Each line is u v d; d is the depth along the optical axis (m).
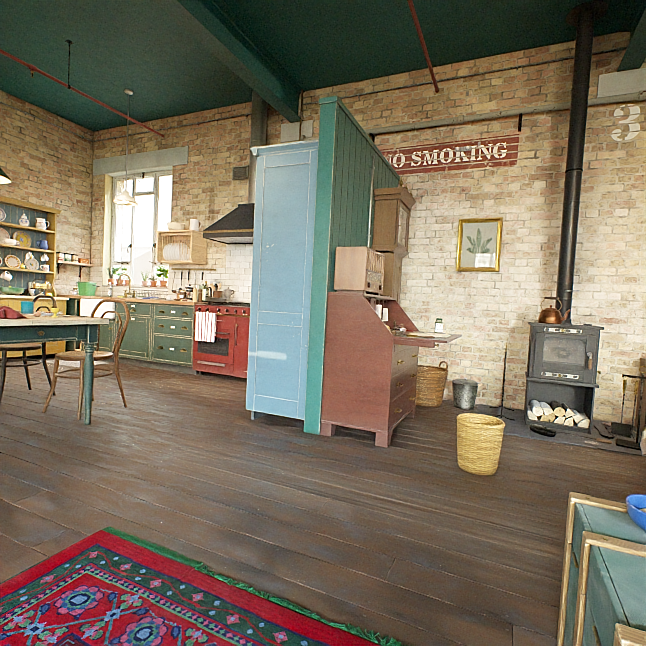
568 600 1.072
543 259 3.905
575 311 3.804
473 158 4.141
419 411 3.763
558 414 3.383
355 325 2.817
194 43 4.102
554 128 3.843
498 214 4.058
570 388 3.598
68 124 6.091
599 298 3.724
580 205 3.772
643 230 3.580
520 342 4.003
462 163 4.186
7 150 5.390
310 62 4.321
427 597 1.325
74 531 1.588
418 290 4.401
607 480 2.370
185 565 1.408
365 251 2.839
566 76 3.794
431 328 4.353
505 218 4.034
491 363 4.115
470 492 2.118
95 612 1.179
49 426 2.808
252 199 4.981
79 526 1.625
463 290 4.208
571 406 3.598
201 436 2.766
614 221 3.664
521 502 2.034
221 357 4.762
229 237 4.895
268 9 3.573
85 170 6.383
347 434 2.974
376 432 2.764
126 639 1.093
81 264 6.242
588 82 3.398
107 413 3.187
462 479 2.277
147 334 5.278
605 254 3.698
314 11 3.568
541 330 3.373
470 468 2.368
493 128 4.060
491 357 4.115
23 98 5.470
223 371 4.759
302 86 4.805
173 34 3.979
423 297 4.382
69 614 1.167
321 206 2.883
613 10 3.377
